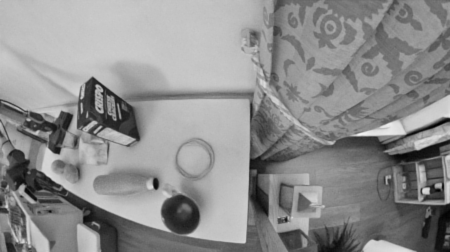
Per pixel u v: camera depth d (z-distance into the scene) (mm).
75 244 789
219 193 374
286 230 521
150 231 1071
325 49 152
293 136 477
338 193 1039
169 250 998
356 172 1076
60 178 427
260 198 868
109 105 351
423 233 587
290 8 165
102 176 359
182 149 429
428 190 530
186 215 344
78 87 466
